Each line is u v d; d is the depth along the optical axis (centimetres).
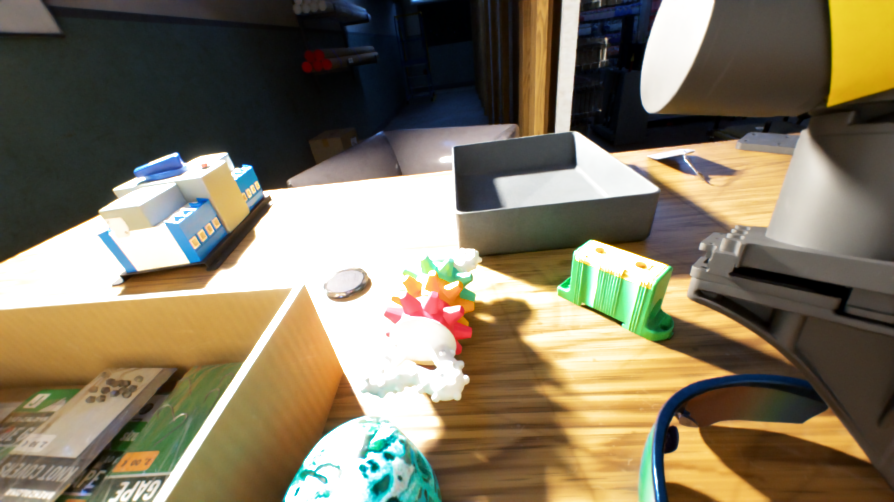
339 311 31.0
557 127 156.0
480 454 18.8
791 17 10.7
